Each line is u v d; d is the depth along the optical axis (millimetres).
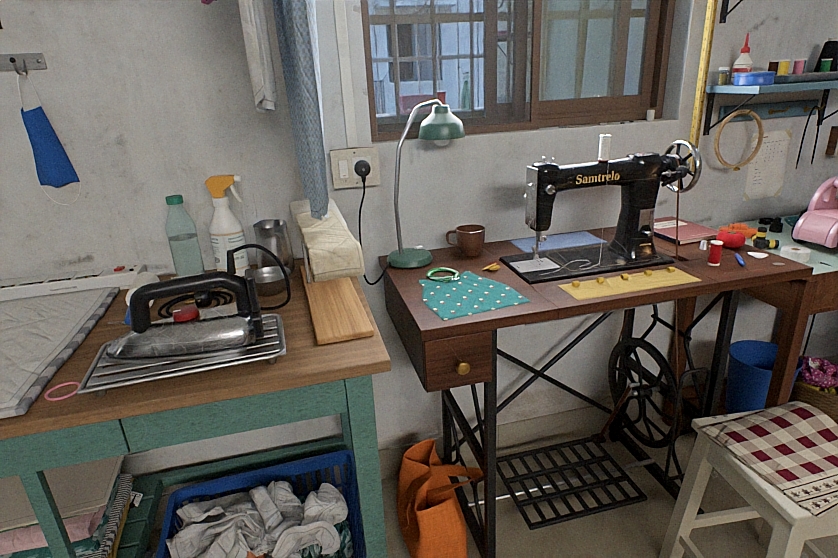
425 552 1267
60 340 917
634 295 1071
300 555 1119
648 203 1228
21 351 884
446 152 1358
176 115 1172
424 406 1618
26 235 1179
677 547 1287
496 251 1374
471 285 1161
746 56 1420
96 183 1179
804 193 1707
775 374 1378
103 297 1098
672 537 1286
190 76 1153
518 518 1493
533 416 1744
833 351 2014
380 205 1362
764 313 1850
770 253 1263
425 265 1293
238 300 853
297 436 1540
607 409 1677
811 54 1533
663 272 1180
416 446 1480
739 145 1579
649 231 1224
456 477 1567
